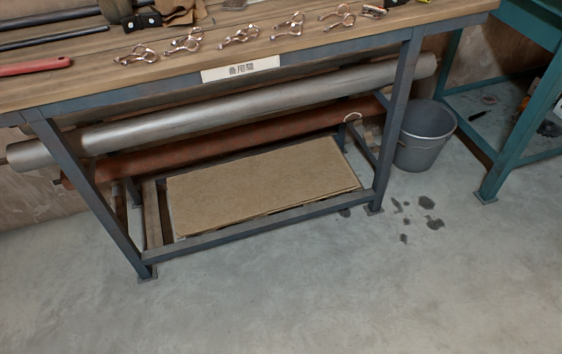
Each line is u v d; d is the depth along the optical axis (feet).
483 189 5.419
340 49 3.243
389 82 4.075
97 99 2.907
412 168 5.814
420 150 5.440
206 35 3.186
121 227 4.157
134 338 4.439
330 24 3.203
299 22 3.015
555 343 4.161
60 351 4.380
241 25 3.271
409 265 4.879
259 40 3.085
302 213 4.944
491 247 4.985
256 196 5.128
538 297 4.510
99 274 5.020
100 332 4.505
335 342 4.296
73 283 4.950
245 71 3.121
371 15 3.244
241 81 4.170
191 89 4.061
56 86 2.798
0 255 5.293
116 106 3.938
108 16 3.298
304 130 5.018
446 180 5.780
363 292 4.672
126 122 3.584
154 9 3.315
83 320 4.613
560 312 4.380
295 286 4.773
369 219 5.383
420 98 5.781
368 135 4.991
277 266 4.970
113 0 3.194
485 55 5.873
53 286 4.936
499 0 3.350
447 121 5.637
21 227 5.582
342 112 5.027
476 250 4.968
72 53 3.106
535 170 5.819
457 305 4.499
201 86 4.073
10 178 4.907
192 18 3.332
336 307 4.565
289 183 5.250
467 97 5.992
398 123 4.179
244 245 5.207
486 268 4.792
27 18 3.396
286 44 3.035
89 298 4.800
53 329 4.557
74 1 3.663
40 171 4.967
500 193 5.563
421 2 3.392
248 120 5.404
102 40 3.226
